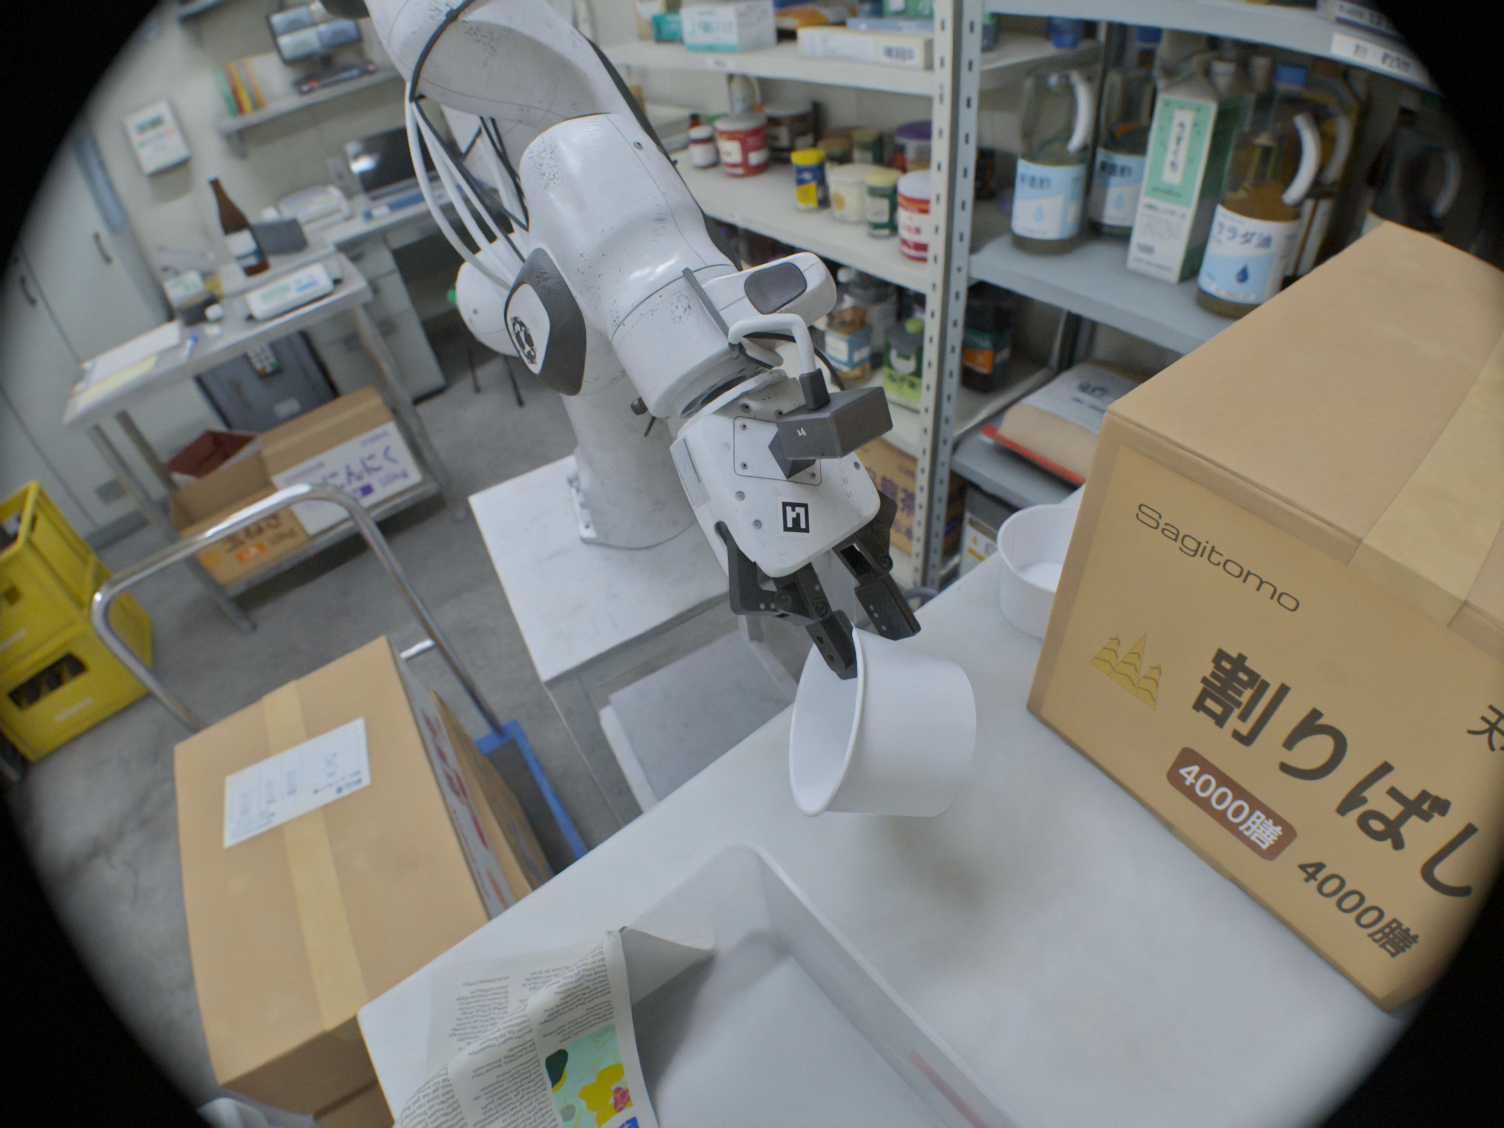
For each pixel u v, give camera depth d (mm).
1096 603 455
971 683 611
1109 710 491
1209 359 410
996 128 1433
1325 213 853
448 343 3252
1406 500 306
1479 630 257
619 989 378
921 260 1242
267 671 1850
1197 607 386
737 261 506
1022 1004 426
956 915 473
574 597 834
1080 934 453
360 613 1982
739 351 359
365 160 2648
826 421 328
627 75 2462
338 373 2573
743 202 1597
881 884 495
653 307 372
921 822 526
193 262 2374
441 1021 448
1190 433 359
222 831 751
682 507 894
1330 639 323
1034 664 618
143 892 1379
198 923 669
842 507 403
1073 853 494
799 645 1739
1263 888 432
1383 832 335
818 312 412
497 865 849
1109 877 478
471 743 1146
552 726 1639
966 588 691
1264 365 400
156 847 1466
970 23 889
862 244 1337
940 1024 424
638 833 542
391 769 800
